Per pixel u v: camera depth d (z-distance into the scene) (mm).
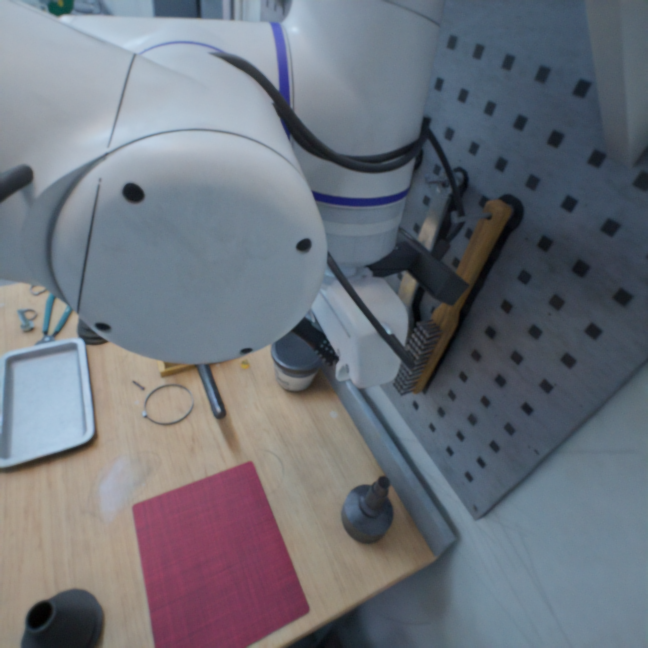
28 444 654
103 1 3328
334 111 261
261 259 142
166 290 143
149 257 133
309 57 251
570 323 356
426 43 255
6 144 116
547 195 350
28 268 135
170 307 149
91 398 732
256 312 159
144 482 636
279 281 150
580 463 392
